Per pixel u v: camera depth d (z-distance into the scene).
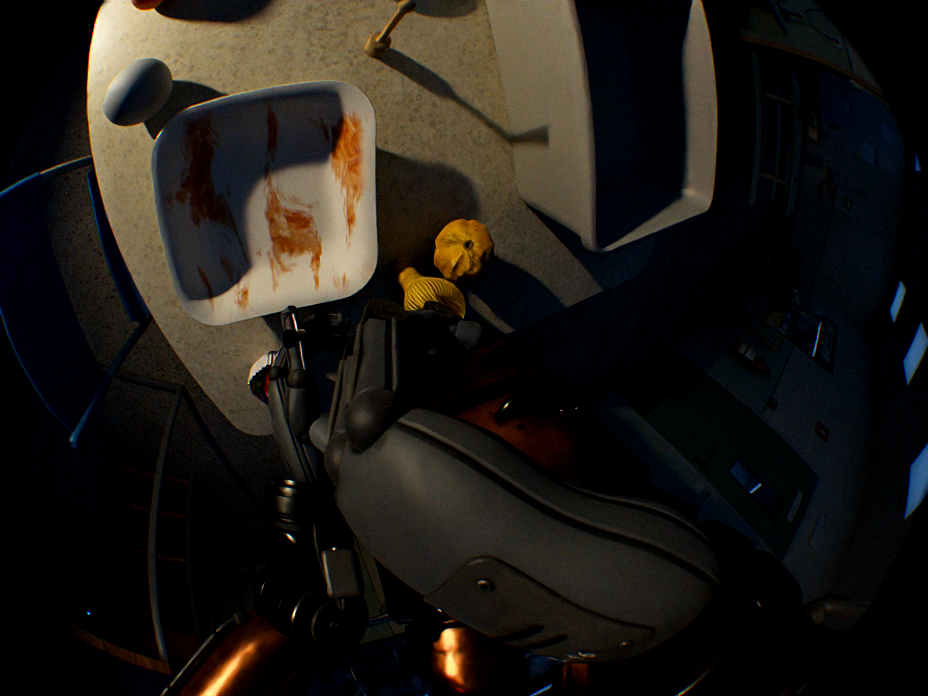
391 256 0.321
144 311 0.372
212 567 1.321
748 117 1.477
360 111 0.195
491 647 0.193
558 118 0.212
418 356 0.114
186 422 0.869
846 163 1.182
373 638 1.087
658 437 1.849
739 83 1.195
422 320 0.096
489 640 0.199
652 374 2.310
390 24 0.137
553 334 1.588
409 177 0.282
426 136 0.264
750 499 1.249
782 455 1.358
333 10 0.146
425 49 0.207
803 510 0.944
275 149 0.202
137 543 0.927
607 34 0.246
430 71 0.224
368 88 0.212
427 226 0.321
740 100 1.309
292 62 0.165
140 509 0.637
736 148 1.596
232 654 0.073
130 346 0.334
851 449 0.953
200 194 0.183
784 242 3.138
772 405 1.685
